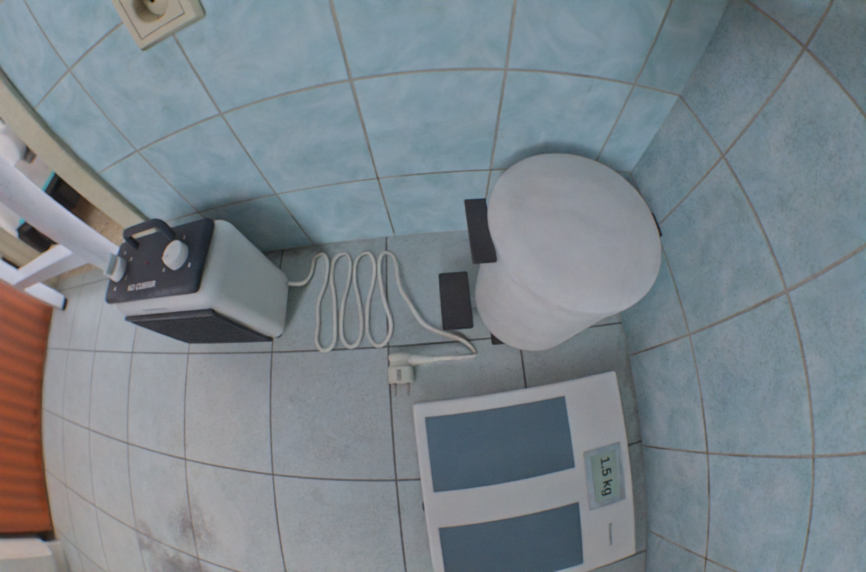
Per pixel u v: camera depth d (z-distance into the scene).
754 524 0.149
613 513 0.327
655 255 0.245
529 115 0.301
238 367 0.444
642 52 0.208
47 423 0.356
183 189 0.327
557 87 0.263
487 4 0.182
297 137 0.298
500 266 0.274
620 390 0.423
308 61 0.215
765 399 0.179
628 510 0.326
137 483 0.349
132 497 0.335
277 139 0.294
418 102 0.279
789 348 0.156
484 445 0.371
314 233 0.488
